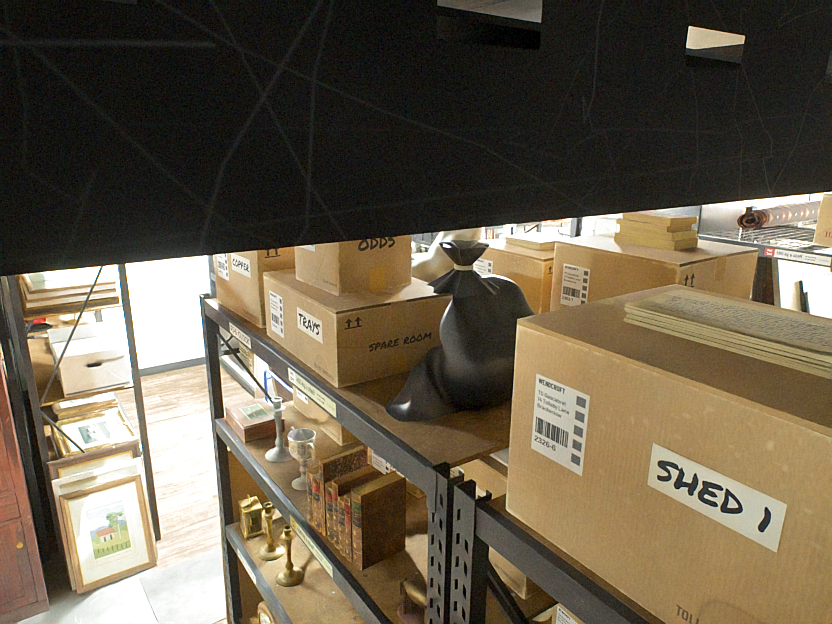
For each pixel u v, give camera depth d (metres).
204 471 5.044
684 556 0.754
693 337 0.837
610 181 0.095
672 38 0.095
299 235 0.068
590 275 1.778
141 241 0.059
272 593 2.209
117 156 0.056
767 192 0.124
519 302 1.406
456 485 1.083
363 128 0.069
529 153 0.084
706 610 0.740
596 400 0.831
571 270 1.834
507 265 2.131
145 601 3.647
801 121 0.124
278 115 0.063
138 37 0.054
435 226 0.078
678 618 0.776
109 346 3.841
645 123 0.097
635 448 0.790
